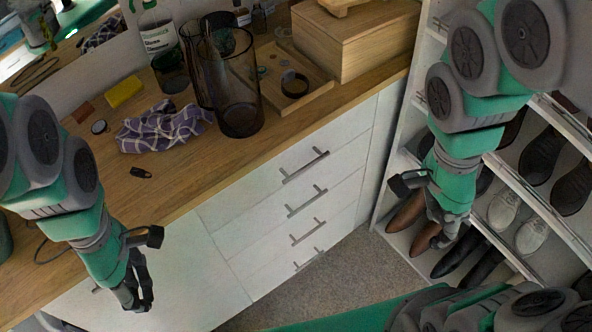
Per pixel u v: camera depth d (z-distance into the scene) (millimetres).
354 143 989
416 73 850
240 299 1253
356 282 1465
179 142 726
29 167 206
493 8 214
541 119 812
